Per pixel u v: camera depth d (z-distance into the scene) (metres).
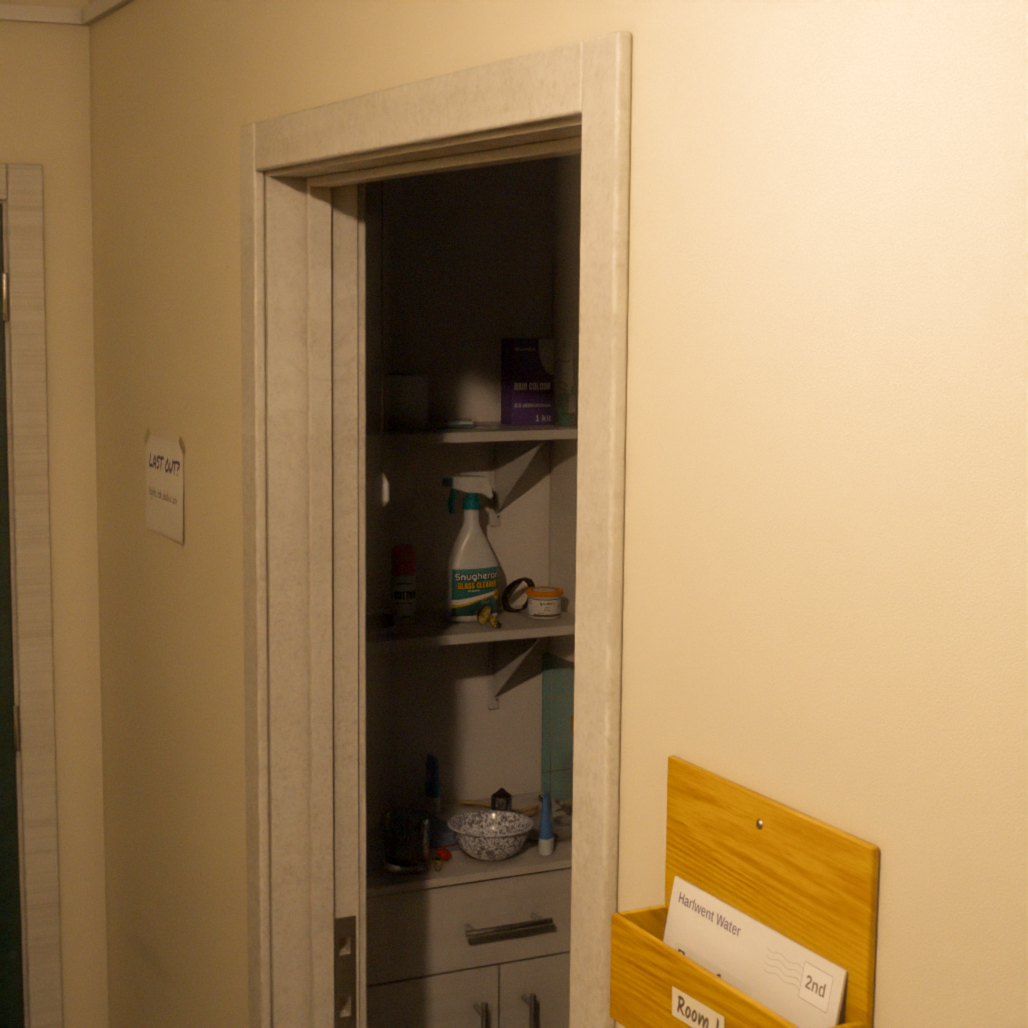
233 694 2.458
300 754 2.341
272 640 2.306
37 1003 3.173
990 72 1.051
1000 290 1.053
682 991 1.308
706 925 1.353
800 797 1.261
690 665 1.385
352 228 2.289
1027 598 1.045
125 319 2.894
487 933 3.065
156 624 2.807
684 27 1.349
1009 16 1.034
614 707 1.480
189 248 2.550
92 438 3.116
